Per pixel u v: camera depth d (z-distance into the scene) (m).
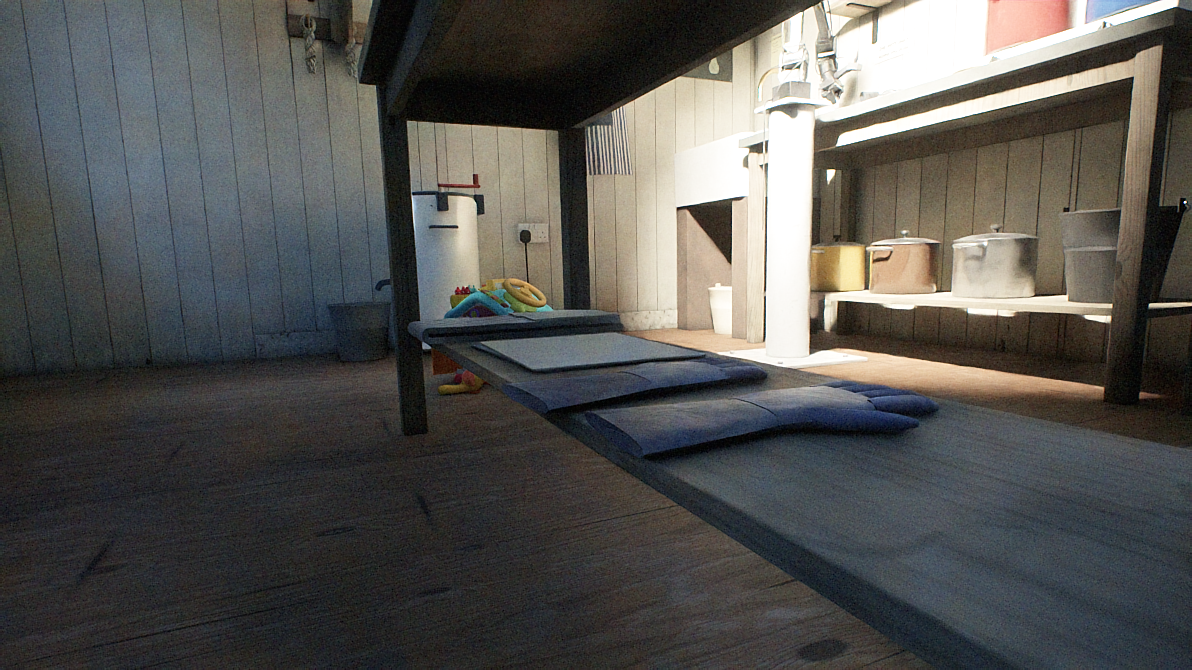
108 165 2.337
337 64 2.605
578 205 1.450
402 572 0.750
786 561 0.317
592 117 1.321
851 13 2.741
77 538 0.869
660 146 3.261
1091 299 1.670
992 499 0.357
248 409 1.655
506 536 0.842
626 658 0.577
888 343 2.606
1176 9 1.303
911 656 0.570
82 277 2.347
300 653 0.596
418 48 0.892
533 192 3.014
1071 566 0.279
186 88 2.406
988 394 1.619
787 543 0.316
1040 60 1.544
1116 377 1.480
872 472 0.406
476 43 1.082
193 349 2.521
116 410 1.682
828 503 0.357
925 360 2.164
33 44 2.210
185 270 2.477
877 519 0.333
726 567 0.743
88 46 2.271
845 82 2.882
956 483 0.383
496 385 0.813
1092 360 2.057
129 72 2.329
